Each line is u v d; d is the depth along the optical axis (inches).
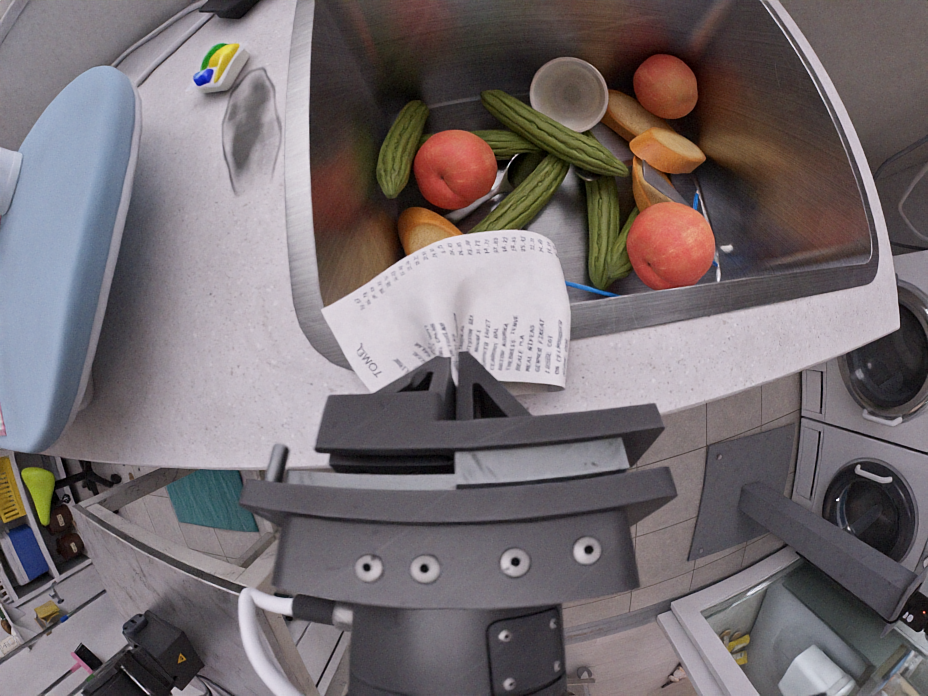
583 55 10.73
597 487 2.41
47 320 3.30
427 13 8.08
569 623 39.75
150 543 10.90
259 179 5.81
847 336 4.85
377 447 2.87
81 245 3.20
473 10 8.15
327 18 6.48
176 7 5.67
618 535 2.23
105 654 20.05
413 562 2.25
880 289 4.59
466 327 5.46
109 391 6.49
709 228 8.43
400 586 2.14
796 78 4.95
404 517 2.41
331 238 6.53
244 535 43.25
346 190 7.75
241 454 6.09
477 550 2.31
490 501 2.45
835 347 4.92
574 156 11.13
